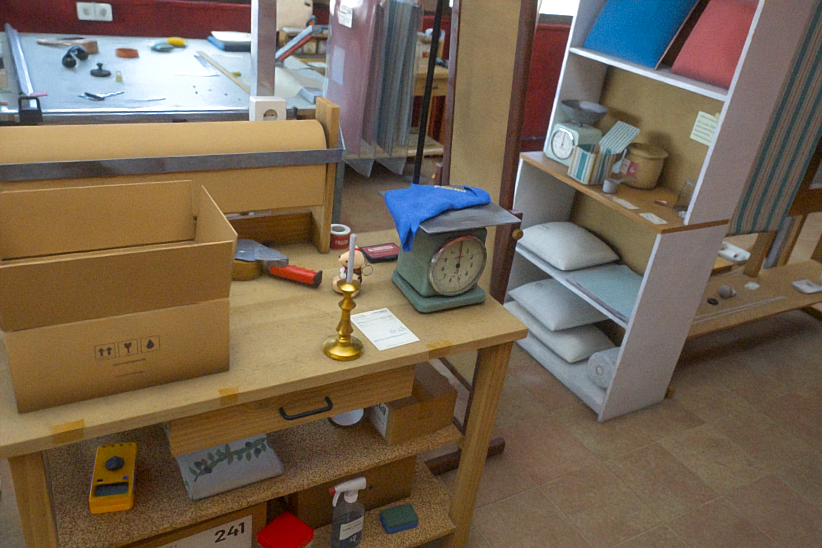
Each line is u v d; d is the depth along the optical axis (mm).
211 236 1315
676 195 2640
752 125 2274
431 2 4740
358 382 1432
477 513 2195
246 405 1309
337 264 1761
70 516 1419
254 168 1563
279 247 1805
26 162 1323
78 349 1133
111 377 1188
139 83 3014
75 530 1391
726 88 2266
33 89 2726
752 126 2277
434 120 5299
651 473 2471
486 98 1911
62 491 1474
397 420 1699
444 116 5231
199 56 3647
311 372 1339
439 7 1719
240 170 1548
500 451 2444
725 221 2467
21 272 1009
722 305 3093
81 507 1443
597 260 2890
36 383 1124
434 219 1503
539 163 2788
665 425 2735
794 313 3793
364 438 1745
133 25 3938
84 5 3734
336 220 3431
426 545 2056
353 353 1393
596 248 2895
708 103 2488
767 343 3447
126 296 1124
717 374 3125
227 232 1231
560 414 2710
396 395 1511
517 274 3214
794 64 2667
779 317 3725
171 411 1201
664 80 2358
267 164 1568
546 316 2913
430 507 1959
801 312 3816
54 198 1256
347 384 1419
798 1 2091
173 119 2795
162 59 3484
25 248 1263
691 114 2556
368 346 1445
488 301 1689
